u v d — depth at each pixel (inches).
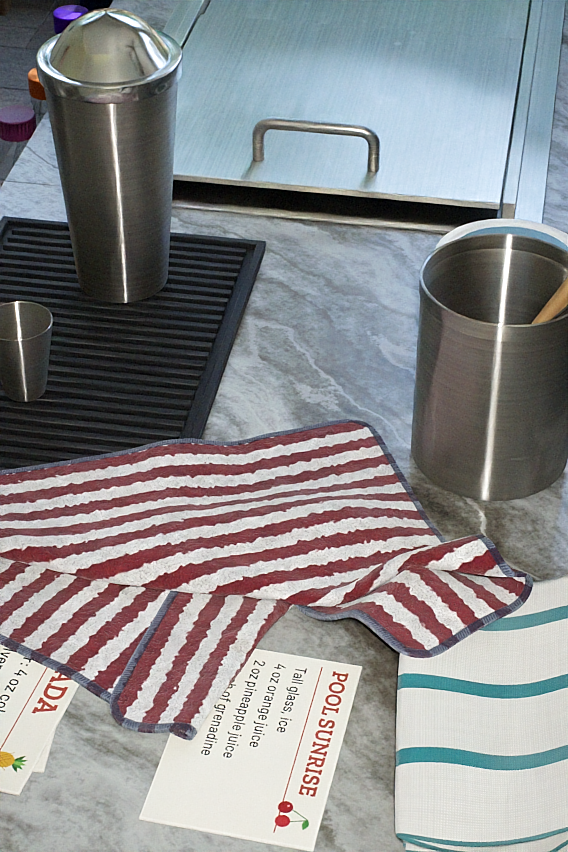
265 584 38.11
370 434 43.30
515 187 51.75
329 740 35.30
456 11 62.42
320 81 57.32
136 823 33.69
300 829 33.50
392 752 35.15
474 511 41.12
